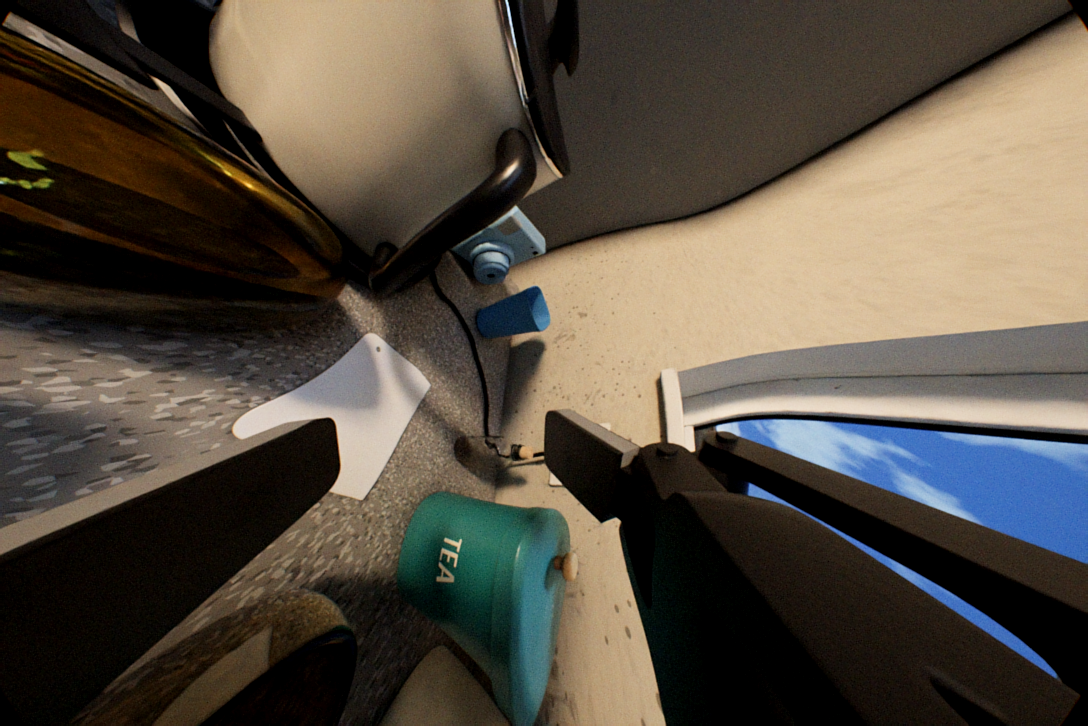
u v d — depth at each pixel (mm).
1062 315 196
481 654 123
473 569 134
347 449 152
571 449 64
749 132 311
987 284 214
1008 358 236
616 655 188
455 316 327
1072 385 251
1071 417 244
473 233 112
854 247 260
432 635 190
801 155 338
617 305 396
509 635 112
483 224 107
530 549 136
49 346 104
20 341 102
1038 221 226
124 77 134
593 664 193
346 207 139
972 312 207
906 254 241
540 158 126
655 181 357
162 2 139
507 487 328
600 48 258
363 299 190
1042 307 200
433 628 191
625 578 202
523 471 332
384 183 127
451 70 98
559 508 280
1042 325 196
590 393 346
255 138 134
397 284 135
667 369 287
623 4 245
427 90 102
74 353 106
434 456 244
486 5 90
